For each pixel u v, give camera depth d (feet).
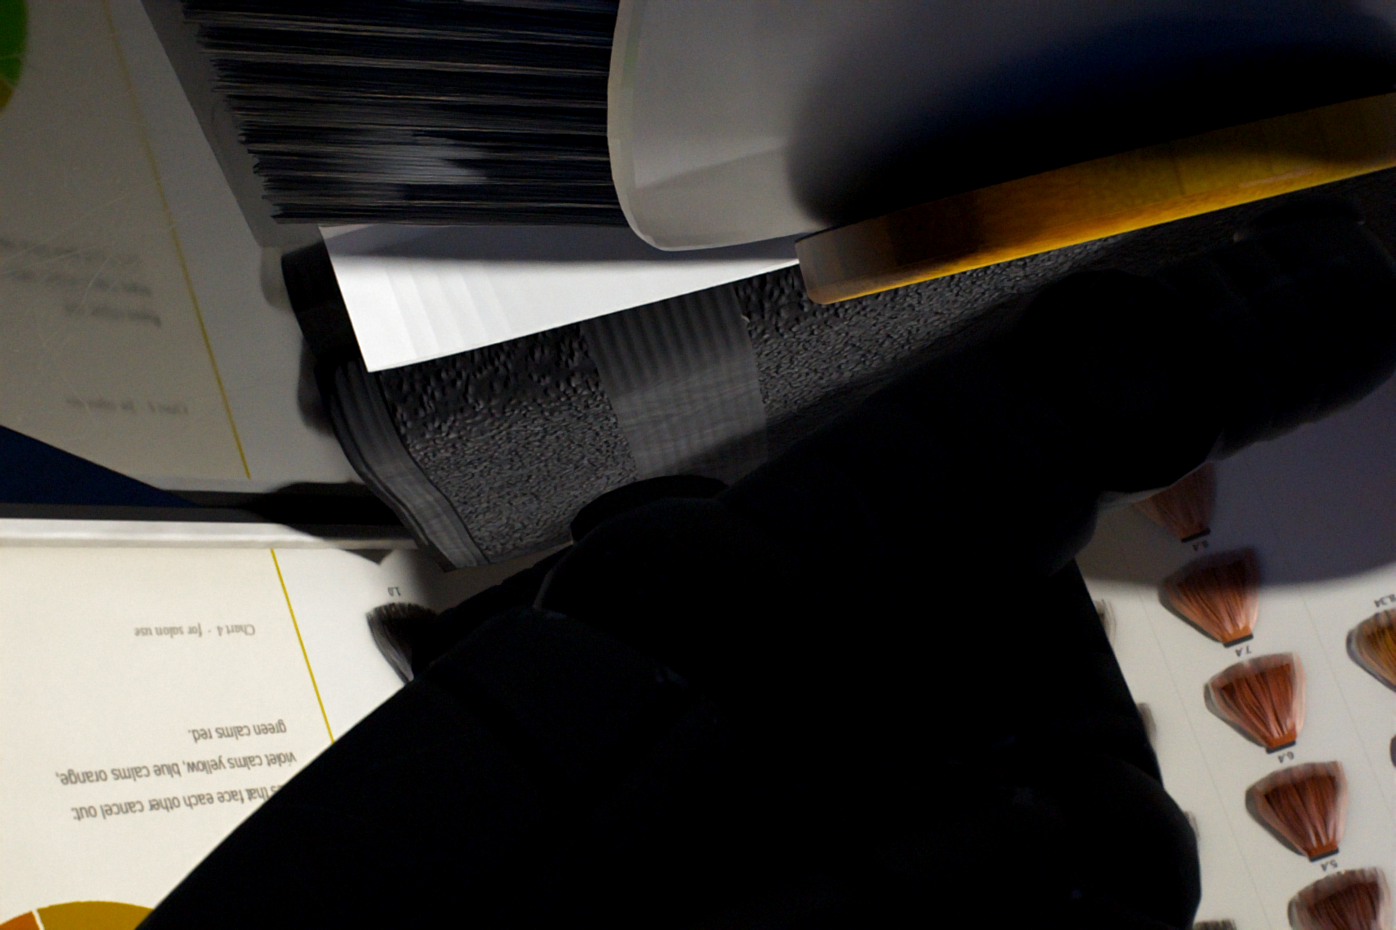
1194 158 0.967
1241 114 1.088
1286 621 2.300
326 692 1.795
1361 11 0.992
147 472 1.618
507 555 1.848
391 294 1.312
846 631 0.430
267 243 1.286
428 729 0.400
